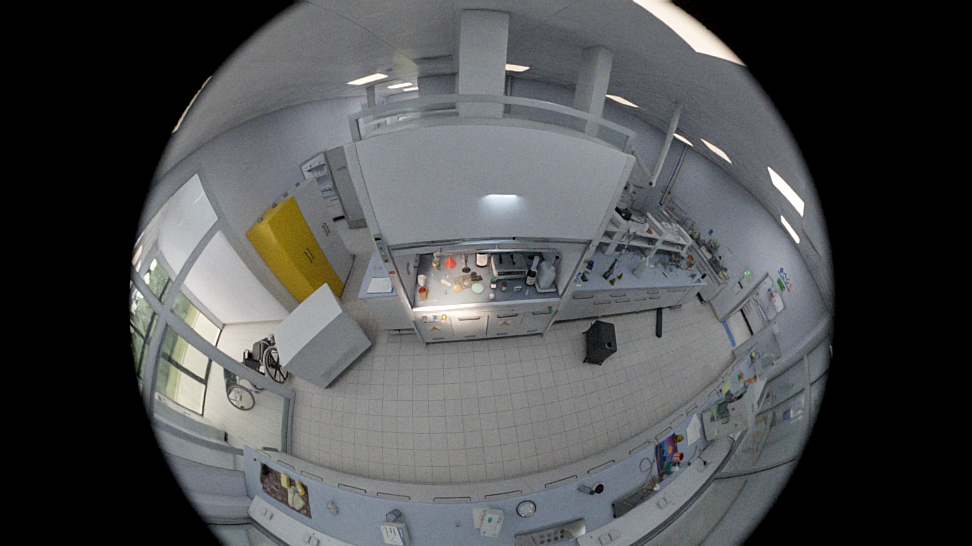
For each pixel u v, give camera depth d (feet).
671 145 10.512
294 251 5.806
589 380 7.773
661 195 14.671
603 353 7.467
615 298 7.917
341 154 8.676
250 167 3.070
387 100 14.990
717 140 2.496
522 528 2.734
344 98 7.583
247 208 3.670
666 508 1.948
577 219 3.881
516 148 2.631
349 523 2.292
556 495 3.231
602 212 3.716
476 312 6.529
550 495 3.246
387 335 8.720
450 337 8.100
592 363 8.165
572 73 4.804
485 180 3.091
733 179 5.162
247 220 3.833
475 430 6.639
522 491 3.826
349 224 13.391
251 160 2.960
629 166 2.725
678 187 11.978
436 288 6.660
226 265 4.218
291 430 5.387
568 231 4.152
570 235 4.251
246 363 4.479
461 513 2.996
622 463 3.501
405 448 6.028
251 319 7.892
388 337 8.666
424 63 4.760
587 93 3.000
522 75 7.569
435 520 2.824
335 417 6.284
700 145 5.246
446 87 8.910
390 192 3.003
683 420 4.191
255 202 4.038
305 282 6.789
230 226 2.983
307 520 1.850
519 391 7.559
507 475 5.634
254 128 2.220
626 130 2.170
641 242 7.735
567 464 5.769
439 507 3.054
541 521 2.821
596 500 2.987
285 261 5.604
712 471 1.945
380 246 3.870
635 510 2.466
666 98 2.599
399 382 7.533
